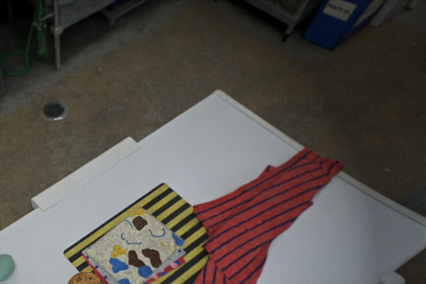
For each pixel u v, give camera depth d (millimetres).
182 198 1207
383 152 2414
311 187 1179
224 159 1276
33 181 2362
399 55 2750
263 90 2678
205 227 1153
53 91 2708
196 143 1308
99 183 1239
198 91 2688
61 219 1179
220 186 1227
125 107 2632
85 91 2705
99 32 2980
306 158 1248
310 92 2656
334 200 1197
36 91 2709
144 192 1221
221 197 1185
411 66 2701
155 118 2584
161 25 3004
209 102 1392
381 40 2822
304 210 1178
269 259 1110
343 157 2408
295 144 1297
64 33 2979
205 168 1260
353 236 1141
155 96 2674
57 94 2694
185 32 2962
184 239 1140
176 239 1134
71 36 2963
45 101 2665
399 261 1104
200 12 3058
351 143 2454
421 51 2748
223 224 1124
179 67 2797
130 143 1306
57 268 1103
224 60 2819
